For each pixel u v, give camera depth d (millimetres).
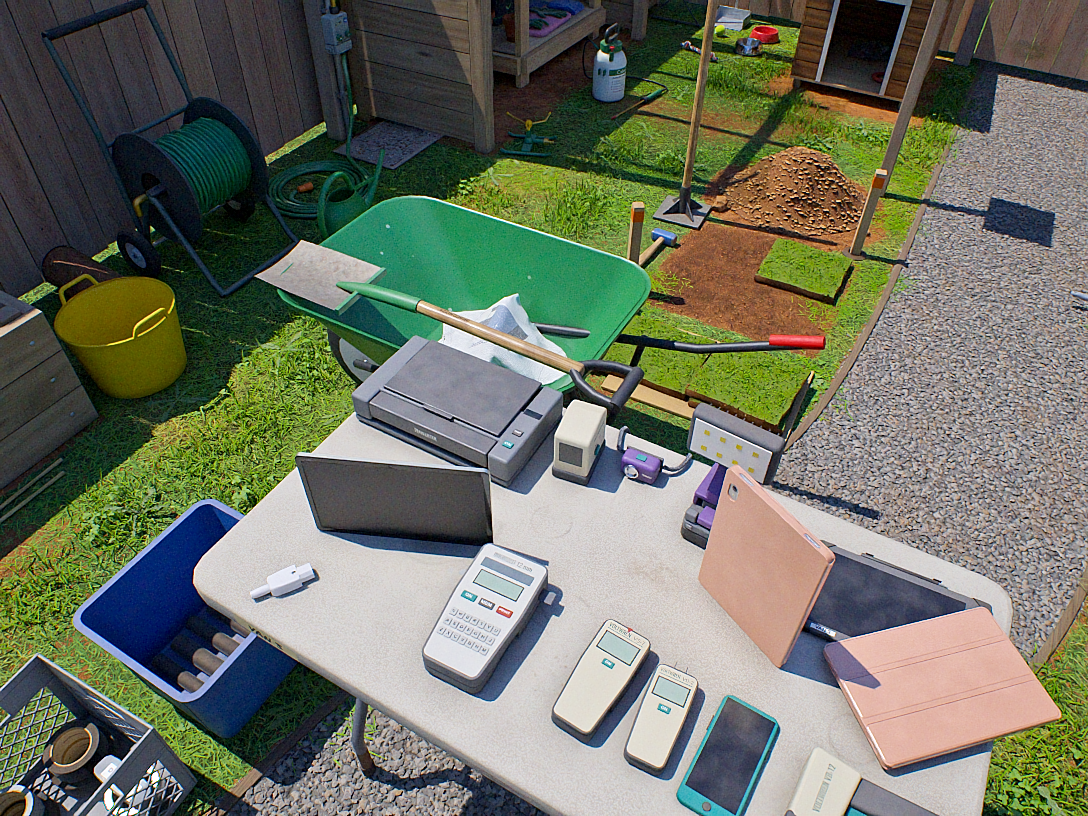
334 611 1111
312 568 1163
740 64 4476
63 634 1887
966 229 3271
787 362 2635
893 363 2643
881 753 945
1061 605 1962
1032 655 1866
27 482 2234
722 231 3232
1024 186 3550
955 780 944
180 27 2988
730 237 3199
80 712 1703
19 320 2102
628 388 1663
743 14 5081
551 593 1105
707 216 3317
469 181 3516
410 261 2252
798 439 2384
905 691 1002
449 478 1089
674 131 3903
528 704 1015
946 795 932
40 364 2183
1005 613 1113
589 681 1005
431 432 1284
